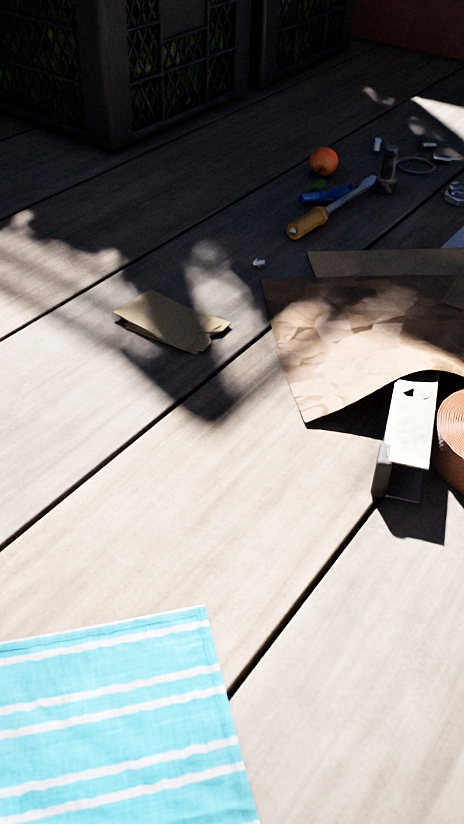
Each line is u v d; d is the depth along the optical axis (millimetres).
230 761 444
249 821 419
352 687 484
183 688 479
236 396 707
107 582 541
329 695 479
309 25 1516
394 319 809
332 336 783
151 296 821
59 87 1143
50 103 1176
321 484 622
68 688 477
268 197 1042
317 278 871
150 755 446
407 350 717
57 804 423
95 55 1055
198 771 439
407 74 1494
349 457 648
